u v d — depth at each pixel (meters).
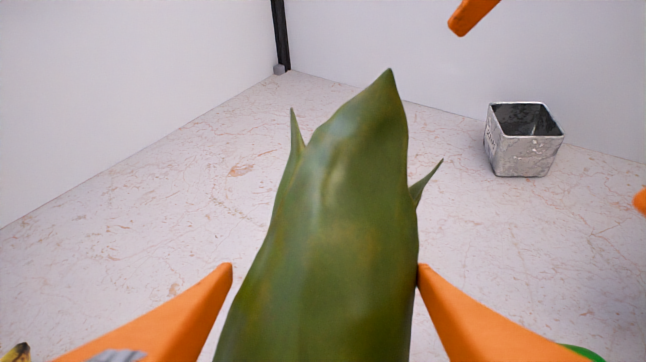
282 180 0.147
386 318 0.122
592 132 0.658
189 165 0.676
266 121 0.775
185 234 0.557
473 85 0.725
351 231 0.123
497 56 0.676
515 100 0.698
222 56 0.794
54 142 0.595
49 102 0.572
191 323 0.098
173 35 0.693
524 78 0.671
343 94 0.848
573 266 0.497
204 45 0.751
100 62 0.610
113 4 0.598
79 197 0.623
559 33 0.609
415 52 0.752
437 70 0.747
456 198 0.596
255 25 0.837
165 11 0.667
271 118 0.783
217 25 0.760
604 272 0.489
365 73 0.838
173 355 0.086
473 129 0.733
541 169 0.612
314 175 0.131
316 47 0.872
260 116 0.790
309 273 0.118
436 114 0.776
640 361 0.408
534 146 0.585
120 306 0.474
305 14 0.842
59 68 0.568
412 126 0.746
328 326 0.115
